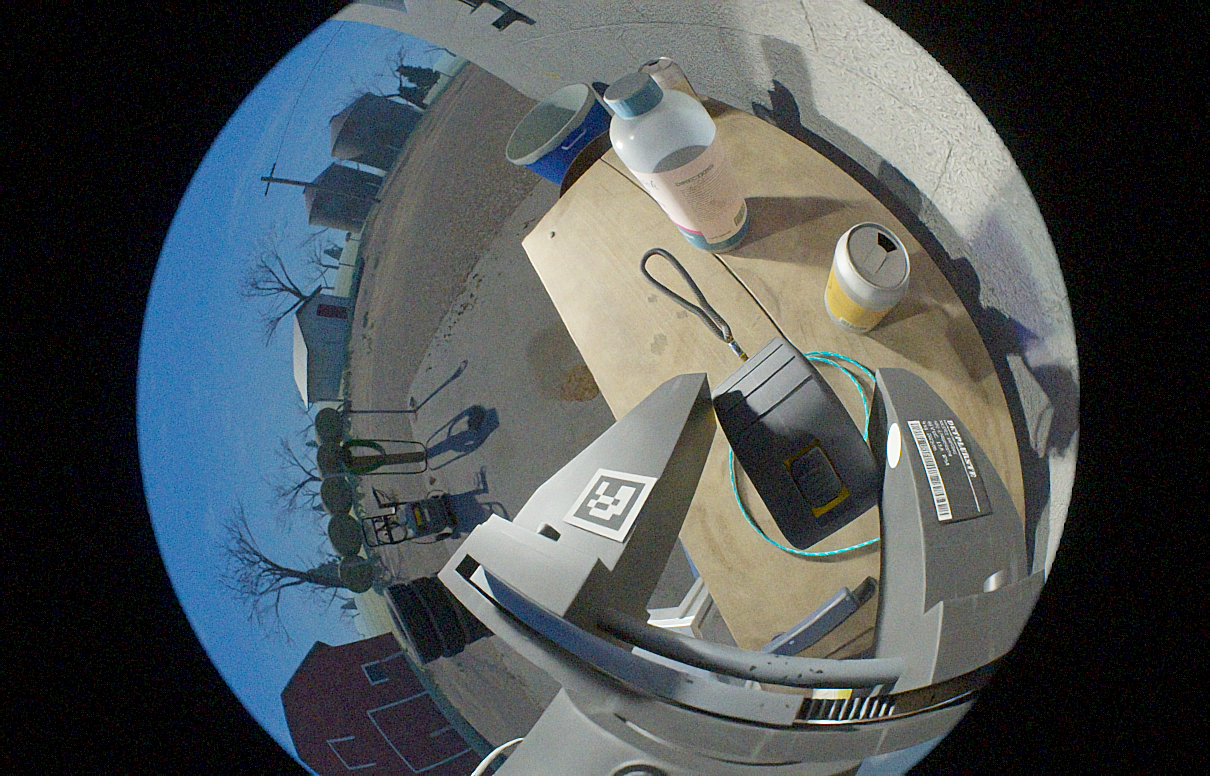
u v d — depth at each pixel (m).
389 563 4.778
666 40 0.264
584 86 0.706
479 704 2.902
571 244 0.442
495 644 2.165
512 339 1.854
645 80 0.114
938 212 0.140
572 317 0.435
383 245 5.677
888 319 0.201
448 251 2.651
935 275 0.154
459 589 0.056
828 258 0.235
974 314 0.165
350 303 9.598
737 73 0.258
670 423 0.082
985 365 0.117
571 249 0.441
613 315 0.394
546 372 1.662
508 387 1.865
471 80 4.458
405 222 4.335
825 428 0.065
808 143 0.304
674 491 0.074
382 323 4.380
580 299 0.427
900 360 0.195
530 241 0.503
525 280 1.804
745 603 0.280
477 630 1.695
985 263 0.096
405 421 3.206
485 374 2.031
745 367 0.096
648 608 1.267
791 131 0.313
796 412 0.071
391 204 6.438
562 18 0.295
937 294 0.156
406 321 3.345
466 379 2.197
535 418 1.711
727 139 0.285
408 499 3.267
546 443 1.657
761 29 0.110
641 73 0.115
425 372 2.752
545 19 0.316
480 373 2.072
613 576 0.051
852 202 0.205
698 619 0.311
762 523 0.279
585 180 0.430
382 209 7.987
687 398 0.089
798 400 0.071
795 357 0.076
